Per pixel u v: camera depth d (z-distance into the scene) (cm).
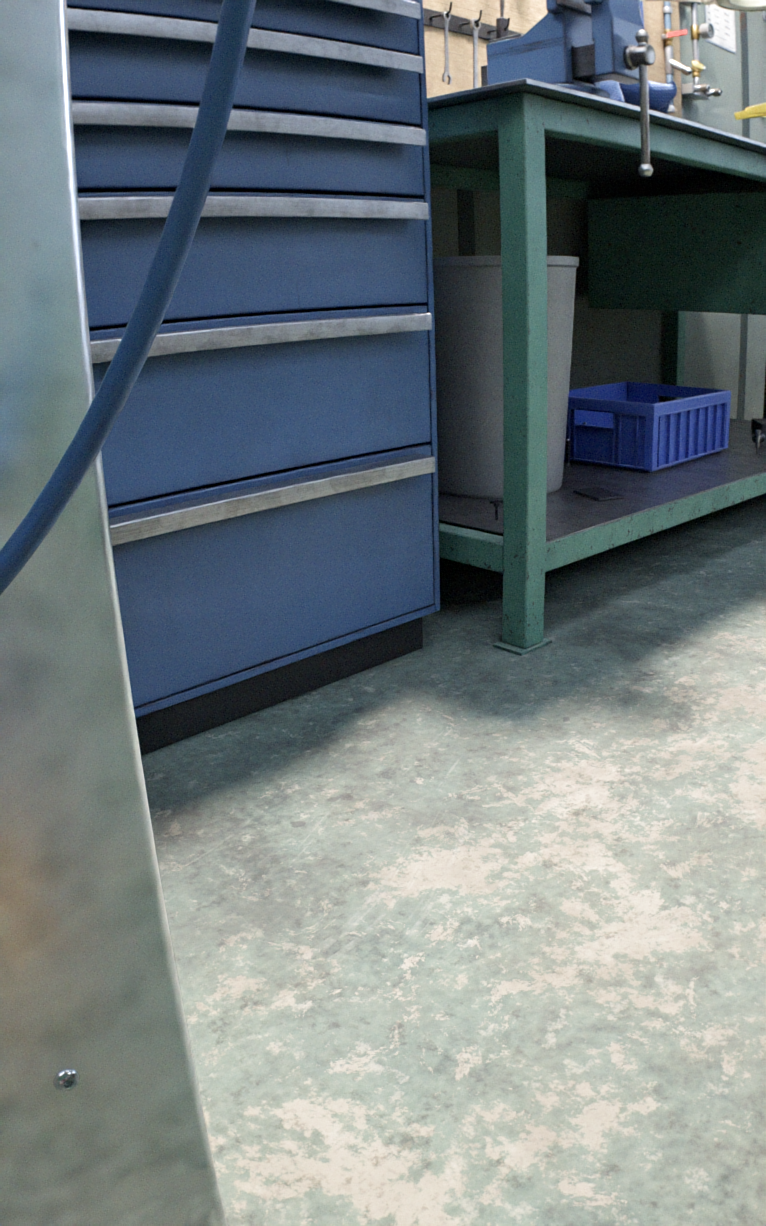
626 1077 67.3
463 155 186.7
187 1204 25.0
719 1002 74.1
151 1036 22.6
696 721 124.4
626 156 185.2
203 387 112.2
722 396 213.5
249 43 100.0
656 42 246.7
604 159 190.9
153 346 102.7
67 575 18.3
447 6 193.1
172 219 13.9
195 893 93.5
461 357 168.8
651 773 112.0
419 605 146.9
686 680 137.3
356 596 137.4
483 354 166.9
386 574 140.5
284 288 116.3
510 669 144.5
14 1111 20.9
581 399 203.2
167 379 108.7
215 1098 67.6
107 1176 23.0
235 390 115.3
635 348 275.2
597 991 77.0
